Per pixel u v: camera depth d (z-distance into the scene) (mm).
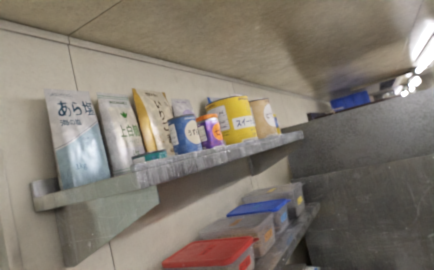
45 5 628
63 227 623
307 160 1555
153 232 866
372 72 2760
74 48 790
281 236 1046
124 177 476
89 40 826
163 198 939
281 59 1521
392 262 1386
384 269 1403
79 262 603
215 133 862
